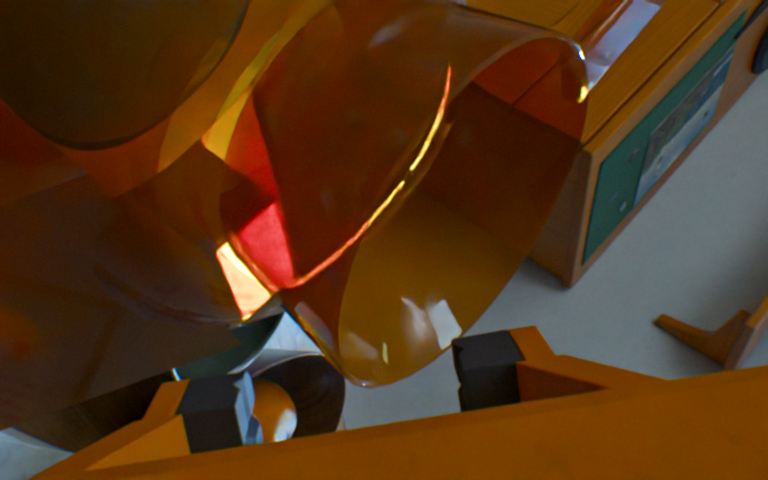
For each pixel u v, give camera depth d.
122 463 0.119
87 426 0.672
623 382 0.114
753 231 1.784
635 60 1.523
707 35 1.546
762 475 0.075
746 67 1.886
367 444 0.091
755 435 0.082
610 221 1.674
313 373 0.811
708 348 1.600
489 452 0.086
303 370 0.811
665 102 1.549
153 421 0.128
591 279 1.749
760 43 1.853
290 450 0.093
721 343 1.562
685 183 1.876
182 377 0.614
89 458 0.117
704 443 0.081
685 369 1.610
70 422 0.653
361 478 0.085
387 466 0.086
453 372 1.649
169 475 0.091
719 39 1.607
